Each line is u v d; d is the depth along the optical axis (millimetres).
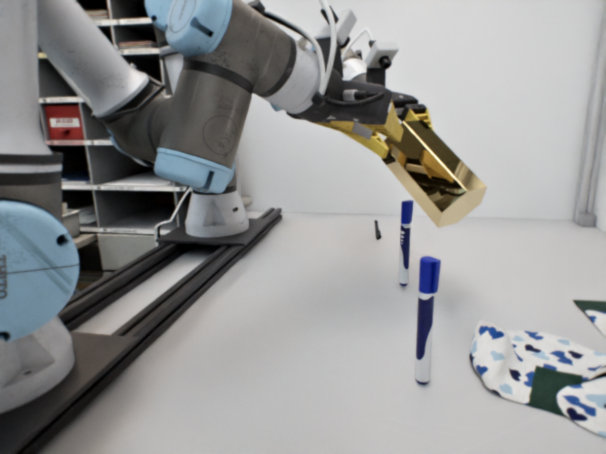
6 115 273
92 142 1451
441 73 1042
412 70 1053
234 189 892
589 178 1016
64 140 1483
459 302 648
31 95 288
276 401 441
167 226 1535
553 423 405
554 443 382
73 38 377
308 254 866
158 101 404
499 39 1000
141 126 402
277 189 1195
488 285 705
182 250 876
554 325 578
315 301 661
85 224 1584
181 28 348
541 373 473
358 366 496
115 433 404
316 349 532
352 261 823
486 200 1095
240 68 363
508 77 1016
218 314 626
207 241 840
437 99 1058
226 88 358
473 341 507
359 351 526
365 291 692
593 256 824
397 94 677
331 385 464
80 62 387
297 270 785
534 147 1043
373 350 528
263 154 1178
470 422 408
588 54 975
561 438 387
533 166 1054
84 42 382
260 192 1207
